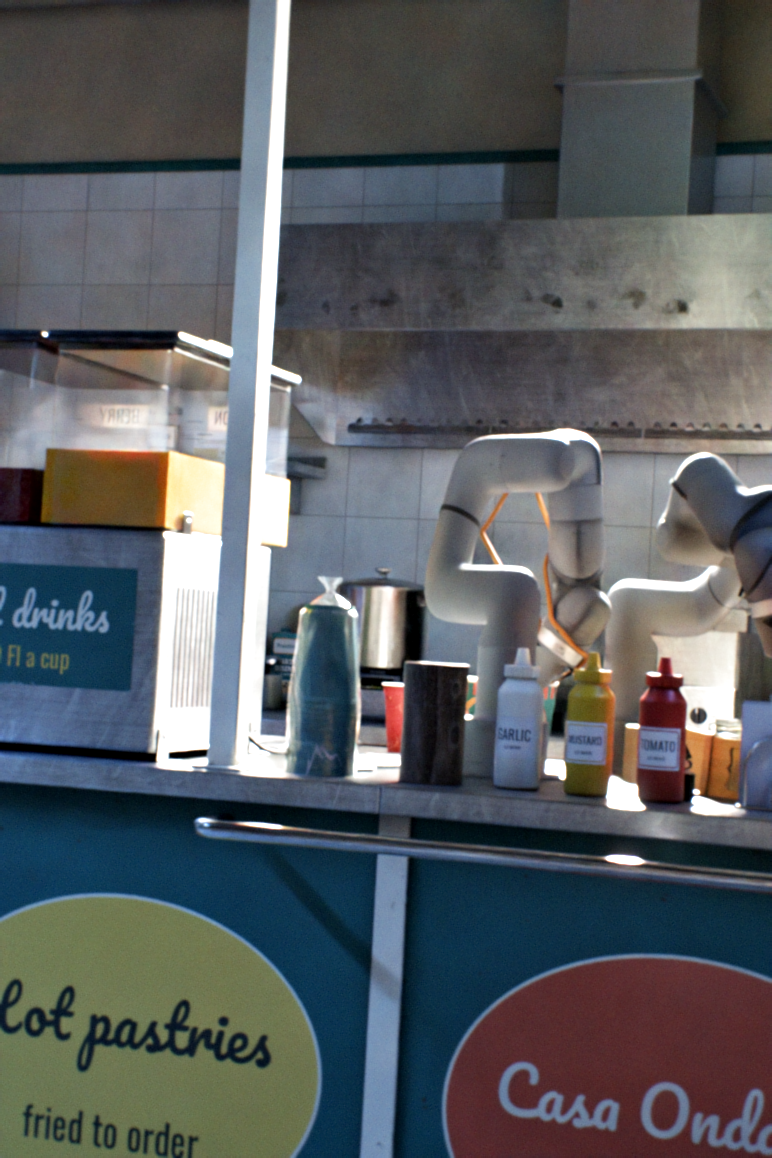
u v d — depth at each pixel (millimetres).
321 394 4904
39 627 2597
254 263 2502
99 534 2575
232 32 5201
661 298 4066
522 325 4163
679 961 2275
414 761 2432
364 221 5048
